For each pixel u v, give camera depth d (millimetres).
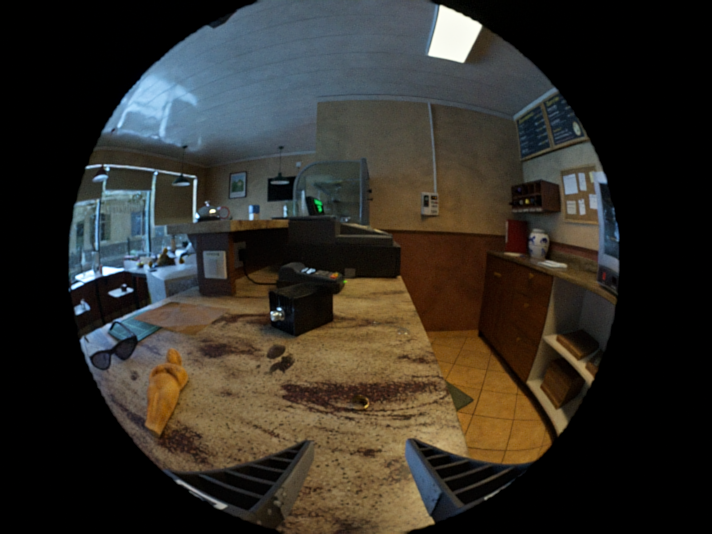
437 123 2066
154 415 148
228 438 171
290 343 389
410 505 101
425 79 1641
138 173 2617
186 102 1690
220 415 201
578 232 1198
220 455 145
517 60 799
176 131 2342
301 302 415
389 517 89
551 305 1140
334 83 1851
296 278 697
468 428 1089
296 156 4230
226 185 4464
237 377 279
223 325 440
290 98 2113
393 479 135
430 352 353
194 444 147
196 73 1234
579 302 1098
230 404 223
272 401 241
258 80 1654
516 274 1601
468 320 2321
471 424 1117
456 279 2278
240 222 628
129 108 1146
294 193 1582
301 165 4246
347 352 364
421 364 321
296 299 406
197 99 1712
